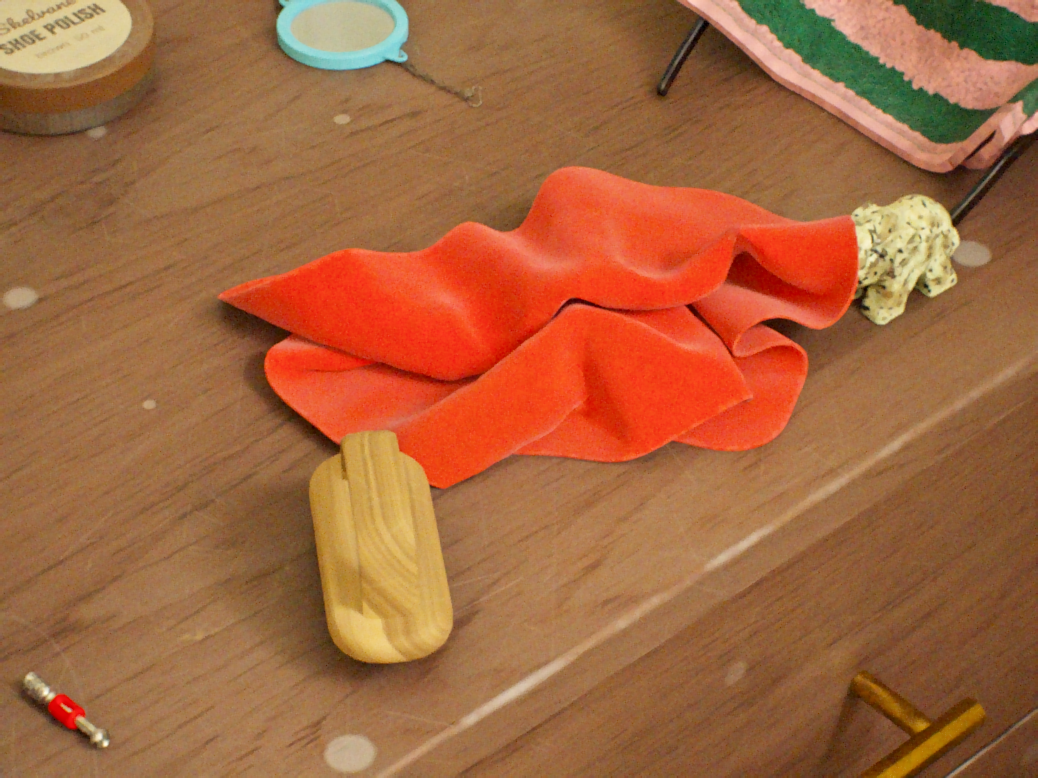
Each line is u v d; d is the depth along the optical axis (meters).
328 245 0.941
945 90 0.993
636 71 1.023
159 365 0.892
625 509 0.842
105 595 0.811
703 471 0.855
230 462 0.856
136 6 1.010
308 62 1.023
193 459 0.857
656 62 1.028
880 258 0.894
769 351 0.896
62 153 0.981
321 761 0.763
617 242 0.901
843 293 0.893
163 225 0.948
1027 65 0.978
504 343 0.880
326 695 0.782
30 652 0.793
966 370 0.893
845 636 0.937
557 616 0.807
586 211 0.902
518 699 0.786
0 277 0.926
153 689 0.783
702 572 0.823
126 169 0.973
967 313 0.916
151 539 0.830
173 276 0.927
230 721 0.774
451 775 0.783
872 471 0.862
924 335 0.907
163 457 0.858
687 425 0.857
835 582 0.911
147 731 0.770
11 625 0.801
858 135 0.993
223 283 0.924
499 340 0.881
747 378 0.887
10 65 0.980
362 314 0.875
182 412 0.874
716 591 0.833
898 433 0.870
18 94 0.973
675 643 0.857
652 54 1.032
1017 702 1.074
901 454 0.870
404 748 0.767
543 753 0.837
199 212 0.954
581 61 1.027
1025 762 1.113
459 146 0.985
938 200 0.964
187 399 0.879
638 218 0.923
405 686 0.785
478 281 0.893
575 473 0.854
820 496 0.849
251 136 0.989
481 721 0.779
